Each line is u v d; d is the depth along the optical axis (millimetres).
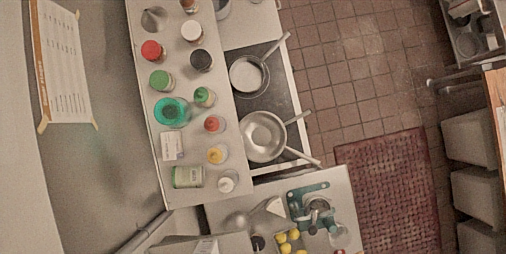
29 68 672
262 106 1796
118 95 1197
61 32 840
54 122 737
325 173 1871
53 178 687
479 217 2188
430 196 2671
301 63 2709
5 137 554
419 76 2707
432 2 2723
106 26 1194
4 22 596
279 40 1689
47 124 710
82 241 736
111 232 897
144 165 1312
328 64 2711
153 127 1277
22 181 578
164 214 1316
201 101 1099
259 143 1707
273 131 1697
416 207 2681
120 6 1392
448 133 2490
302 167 2690
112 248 875
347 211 1866
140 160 1281
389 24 2717
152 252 1117
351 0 2723
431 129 2697
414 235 2677
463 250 2496
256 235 1757
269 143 1704
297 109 1799
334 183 1870
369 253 2660
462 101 2702
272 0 1813
